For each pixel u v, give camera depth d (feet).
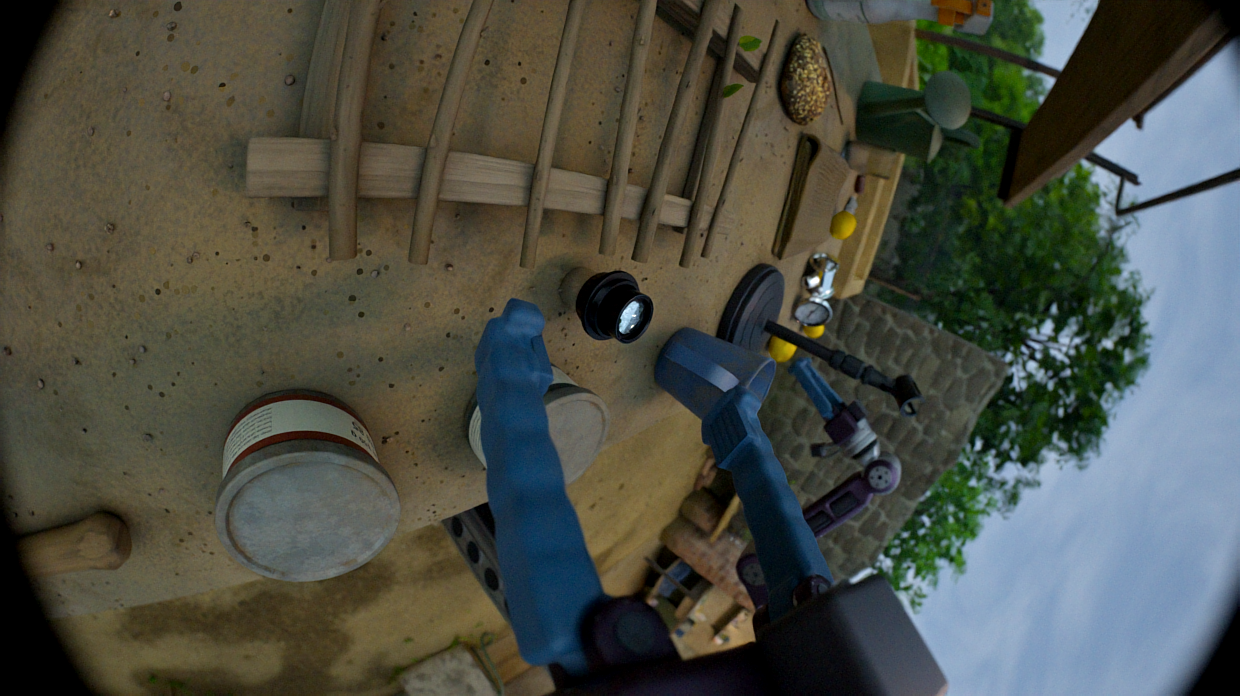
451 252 0.608
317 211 0.405
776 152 1.344
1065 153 0.836
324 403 0.480
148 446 0.243
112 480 0.175
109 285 0.168
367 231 0.479
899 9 0.856
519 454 0.289
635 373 1.237
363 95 0.297
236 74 0.231
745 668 0.164
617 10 0.602
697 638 13.455
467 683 4.936
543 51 0.550
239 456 0.317
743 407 0.614
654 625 0.201
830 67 1.419
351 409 0.546
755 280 1.540
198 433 0.323
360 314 0.519
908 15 0.863
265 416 0.379
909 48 4.761
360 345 0.536
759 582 1.919
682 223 0.884
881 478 1.599
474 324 0.707
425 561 4.266
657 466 9.034
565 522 0.255
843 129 1.883
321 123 0.334
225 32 0.189
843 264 6.522
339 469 0.409
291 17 0.248
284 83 0.289
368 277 0.508
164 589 0.235
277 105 0.296
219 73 0.211
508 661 8.261
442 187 0.445
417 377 0.649
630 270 0.996
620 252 0.937
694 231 0.889
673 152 0.703
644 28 0.520
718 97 0.759
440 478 0.783
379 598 3.780
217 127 0.242
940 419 7.770
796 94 1.135
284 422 0.388
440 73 0.449
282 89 0.291
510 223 0.675
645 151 0.848
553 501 0.268
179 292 0.267
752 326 1.591
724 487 12.799
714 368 1.010
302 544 0.378
